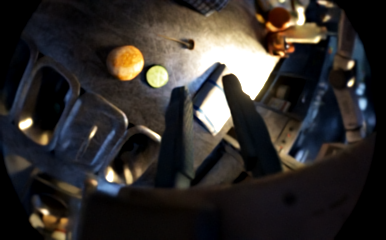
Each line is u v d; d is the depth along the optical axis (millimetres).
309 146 1354
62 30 104
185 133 71
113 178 246
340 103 293
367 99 757
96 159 204
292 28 297
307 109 1039
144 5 151
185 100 88
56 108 190
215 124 316
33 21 65
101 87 173
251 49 294
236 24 244
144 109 224
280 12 224
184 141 66
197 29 211
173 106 83
